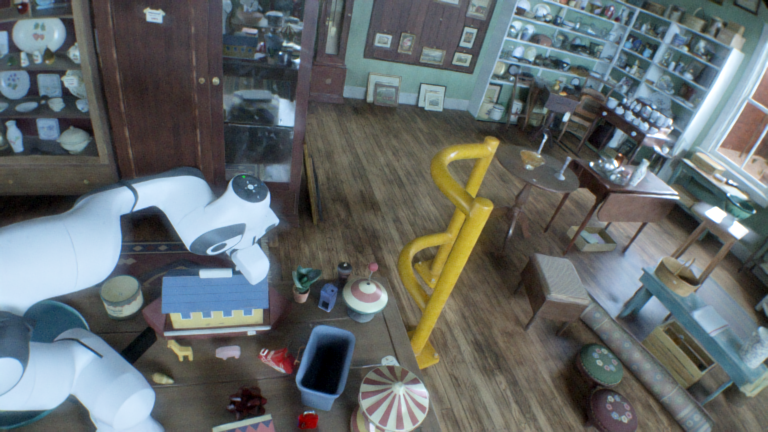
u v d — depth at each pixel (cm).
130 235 244.9
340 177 352.0
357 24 453.6
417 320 240.7
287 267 252.8
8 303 41.2
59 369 55.8
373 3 439.7
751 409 231.6
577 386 225.0
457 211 239.1
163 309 106.3
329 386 114.5
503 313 260.7
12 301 41.6
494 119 557.3
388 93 510.6
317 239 280.0
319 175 347.3
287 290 140.1
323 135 409.9
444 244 255.5
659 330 250.3
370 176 364.3
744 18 368.5
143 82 193.6
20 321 41.4
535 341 246.8
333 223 298.1
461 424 193.3
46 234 44.5
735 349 210.8
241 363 114.7
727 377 252.7
